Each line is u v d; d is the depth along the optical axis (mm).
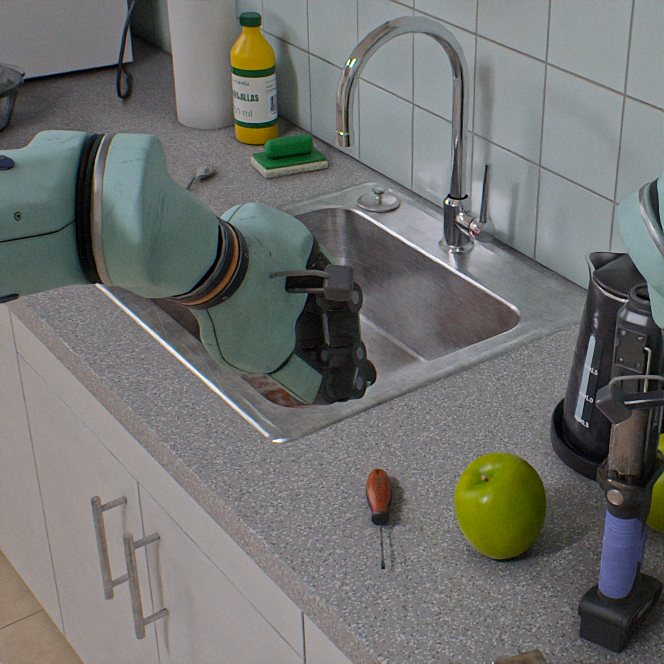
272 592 1269
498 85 1674
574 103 1568
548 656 1044
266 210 789
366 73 1910
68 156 614
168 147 1989
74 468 1684
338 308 859
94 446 1587
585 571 1145
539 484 1138
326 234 1846
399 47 1824
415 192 1900
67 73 2269
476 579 1123
